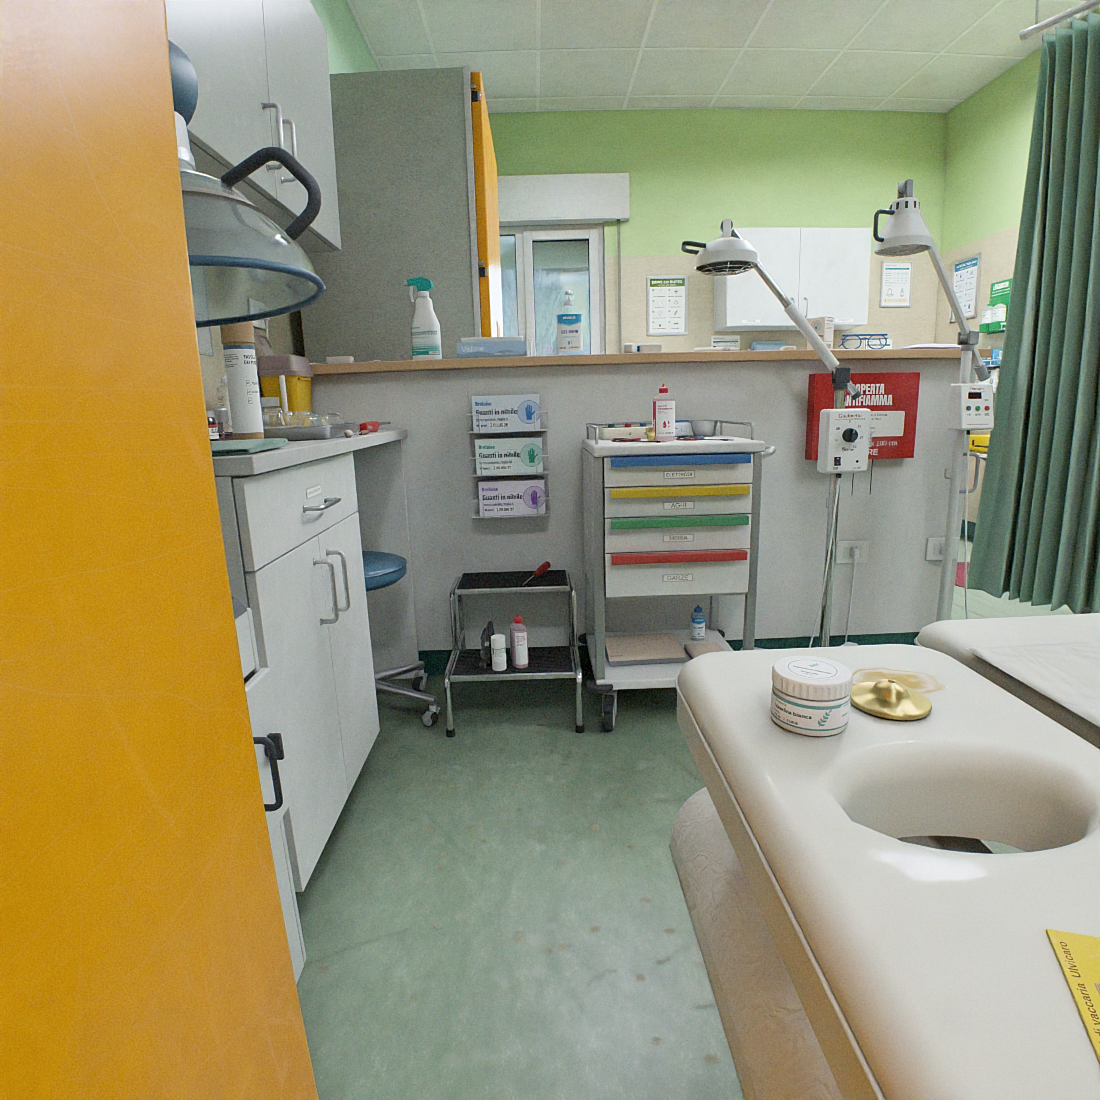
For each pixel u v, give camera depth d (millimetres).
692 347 4684
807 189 4450
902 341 4686
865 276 4274
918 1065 241
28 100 176
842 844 369
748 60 3682
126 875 214
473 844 1427
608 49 3546
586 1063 919
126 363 226
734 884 591
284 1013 334
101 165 210
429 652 2344
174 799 246
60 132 190
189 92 549
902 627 2339
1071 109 1763
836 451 1866
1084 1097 217
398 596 2270
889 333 4672
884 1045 256
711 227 4504
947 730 491
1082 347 1889
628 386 2139
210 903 268
